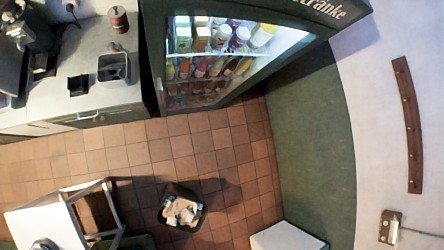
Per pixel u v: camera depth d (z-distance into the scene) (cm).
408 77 60.3
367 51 83.7
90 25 74.6
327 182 134.9
